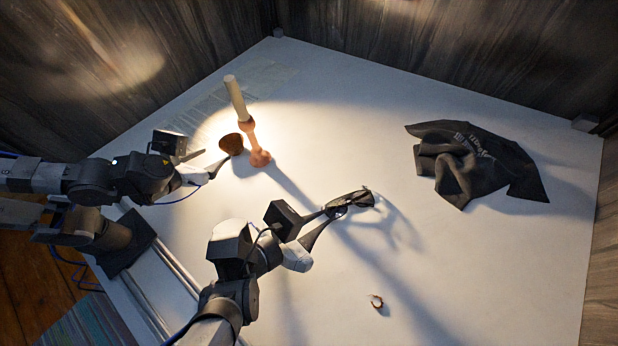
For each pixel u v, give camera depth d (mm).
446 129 708
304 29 1060
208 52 968
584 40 562
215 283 337
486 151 645
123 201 659
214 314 246
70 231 434
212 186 678
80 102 714
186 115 877
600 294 418
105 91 751
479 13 649
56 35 607
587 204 542
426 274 492
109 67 729
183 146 479
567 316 429
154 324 474
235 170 703
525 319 433
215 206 638
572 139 649
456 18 689
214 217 619
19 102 612
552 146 642
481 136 681
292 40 1129
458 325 438
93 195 374
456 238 528
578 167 599
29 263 1519
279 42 1130
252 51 1106
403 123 746
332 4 896
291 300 489
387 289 484
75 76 676
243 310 289
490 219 545
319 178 657
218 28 952
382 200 600
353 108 809
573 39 573
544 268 477
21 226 402
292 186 651
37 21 571
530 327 425
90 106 739
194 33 886
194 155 628
